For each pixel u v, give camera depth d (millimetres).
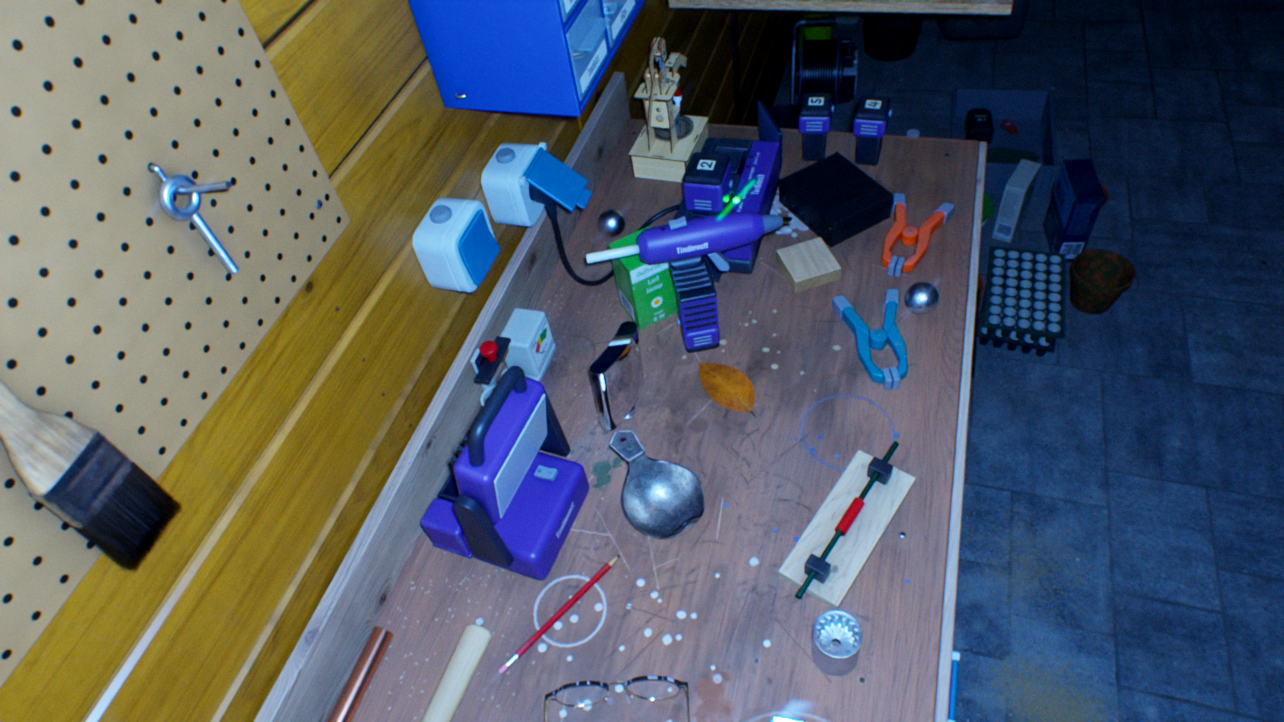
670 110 1252
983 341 2144
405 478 914
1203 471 1848
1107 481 1864
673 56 1280
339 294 792
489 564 928
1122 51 2896
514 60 840
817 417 995
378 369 871
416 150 880
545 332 1078
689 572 889
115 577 596
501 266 1109
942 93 2882
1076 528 1803
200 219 579
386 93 817
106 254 527
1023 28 3072
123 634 610
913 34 2974
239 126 616
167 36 547
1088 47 2940
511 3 791
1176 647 1619
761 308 1122
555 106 869
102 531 530
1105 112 2696
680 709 799
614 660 838
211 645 697
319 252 721
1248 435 1890
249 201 636
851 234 1177
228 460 686
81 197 506
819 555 868
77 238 507
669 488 946
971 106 2717
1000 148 2565
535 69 841
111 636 600
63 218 497
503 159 1017
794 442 977
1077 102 2749
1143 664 1607
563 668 840
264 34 656
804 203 1185
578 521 948
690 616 857
